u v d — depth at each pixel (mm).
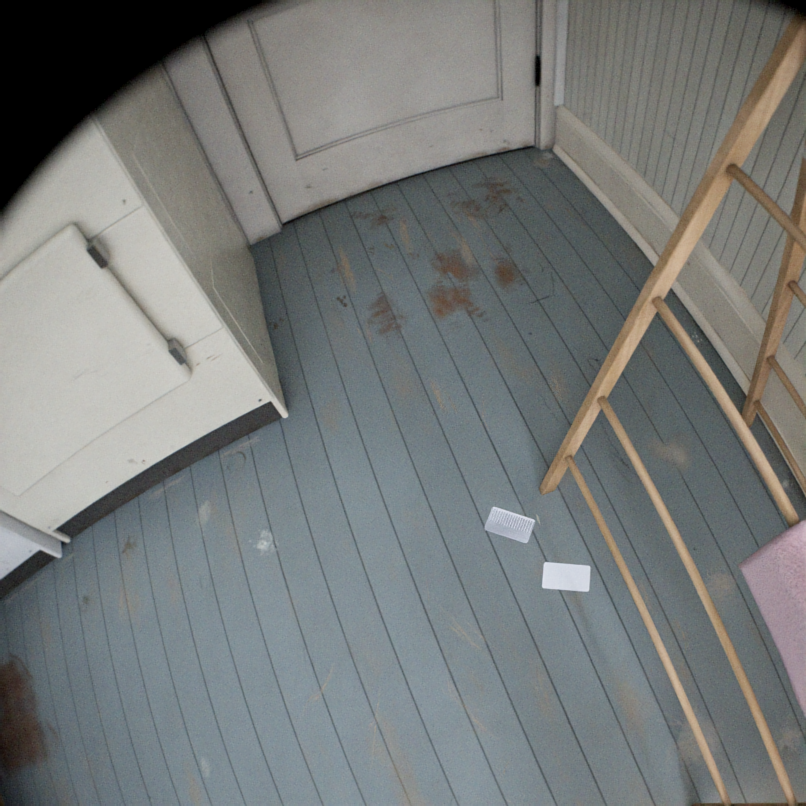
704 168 928
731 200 919
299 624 1094
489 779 1028
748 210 892
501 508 1143
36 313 525
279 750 1038
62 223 450
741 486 1154
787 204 783
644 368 1218
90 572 1123
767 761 1028
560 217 1338
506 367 1219
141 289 650
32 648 1080
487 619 1094
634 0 695
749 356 1138
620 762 1033
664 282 613
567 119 1252
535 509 1142
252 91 864
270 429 1193
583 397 1200
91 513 1088
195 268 712
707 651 1078
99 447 905
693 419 1189
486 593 1105
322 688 1066
